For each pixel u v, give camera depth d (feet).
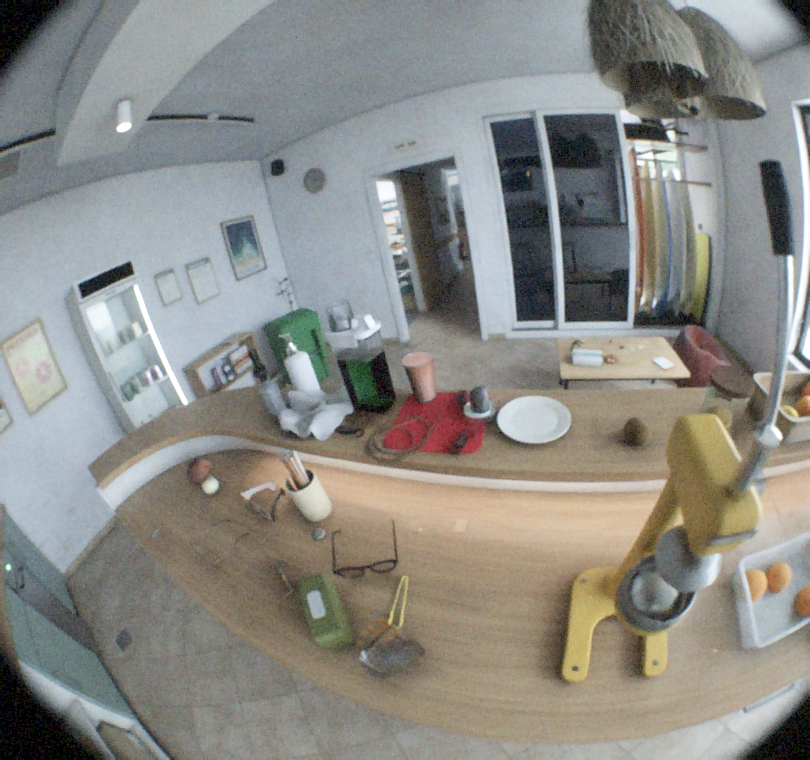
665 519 0.923
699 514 0.579
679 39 1.243
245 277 11.033
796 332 3.979
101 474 2.406
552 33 4.096
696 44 1.313
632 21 1.416
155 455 3.076
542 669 1.063
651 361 6.016
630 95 2.805
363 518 2.331
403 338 13.101
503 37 4.531
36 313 3.718
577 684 0.912
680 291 9.108
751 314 5.984
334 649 1.354
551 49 4.928
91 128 1.734
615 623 1.159
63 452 4.393
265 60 3.934
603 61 2.089
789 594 0.575
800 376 1.358
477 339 12.155
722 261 7.212
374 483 2.670
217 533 2.262
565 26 3.679
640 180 8.073
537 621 1.345
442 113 8.307
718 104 2.226
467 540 1.997
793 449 1.092
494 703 0.944
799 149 2.000
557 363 9.437
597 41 1.983
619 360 6.368
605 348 6.969
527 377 9.094
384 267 11.800
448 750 1.750
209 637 3.242
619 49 1.798
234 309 10.697
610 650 1.022
